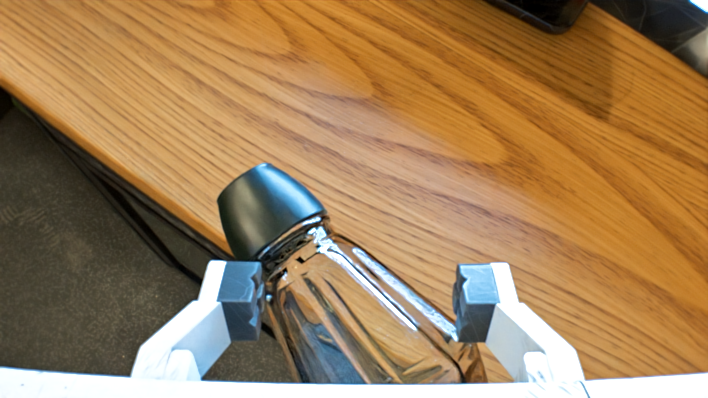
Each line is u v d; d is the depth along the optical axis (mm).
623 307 376
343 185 389
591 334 367
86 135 384
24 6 419
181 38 419
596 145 420
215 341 151
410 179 395
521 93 430
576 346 364
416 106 417
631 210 404
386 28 440
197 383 119
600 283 381
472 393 117
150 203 611
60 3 422
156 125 392
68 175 1407
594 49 454
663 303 380
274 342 1312
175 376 127
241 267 158
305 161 393
